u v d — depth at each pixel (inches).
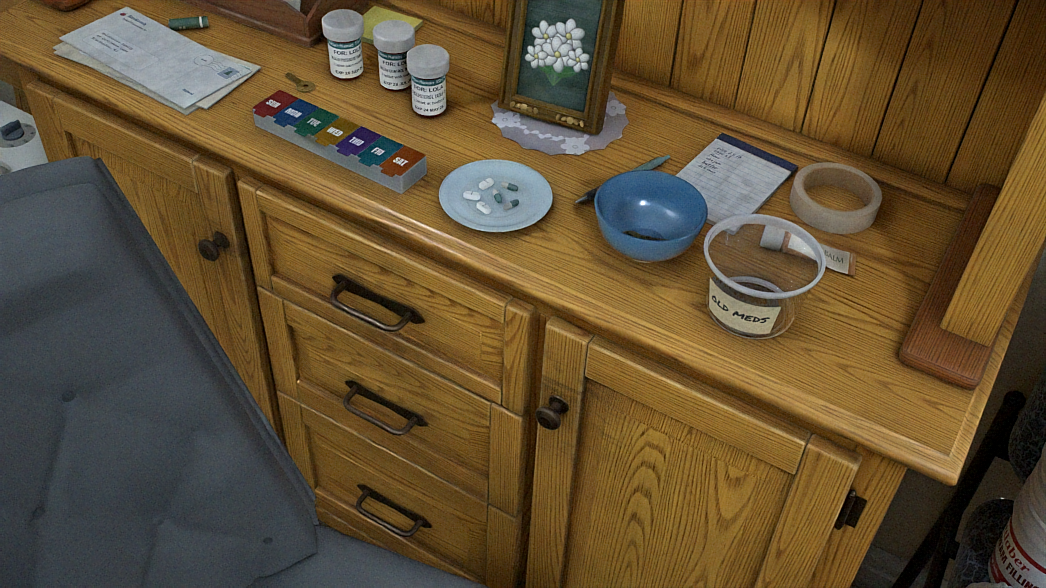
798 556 44.45
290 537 43.93
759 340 40.42
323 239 49.60
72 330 35.42
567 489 50.69
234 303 56.97
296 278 52.90
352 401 57.37
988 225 36.46
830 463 40.10
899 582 63.44
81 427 36.95
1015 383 54.23
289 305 54.08
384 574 44.74
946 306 40.96
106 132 53.43
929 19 43.75
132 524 39.69
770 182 47.11
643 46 51.97
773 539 44.70
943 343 39.52
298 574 44.53
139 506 39.42
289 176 46.76
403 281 48.13
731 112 51.32
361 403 56.71
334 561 45.06
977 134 45.62
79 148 56.52
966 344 39.53
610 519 50.37
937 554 53.63
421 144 48.41
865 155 49.09
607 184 43.34
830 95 48.20
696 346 40.12
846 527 42.96
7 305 33.70
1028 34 42.03
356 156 46.02
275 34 54.38
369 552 45.64
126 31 53.69
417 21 55.62
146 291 36.35
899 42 45.01
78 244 34.18
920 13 43.82
